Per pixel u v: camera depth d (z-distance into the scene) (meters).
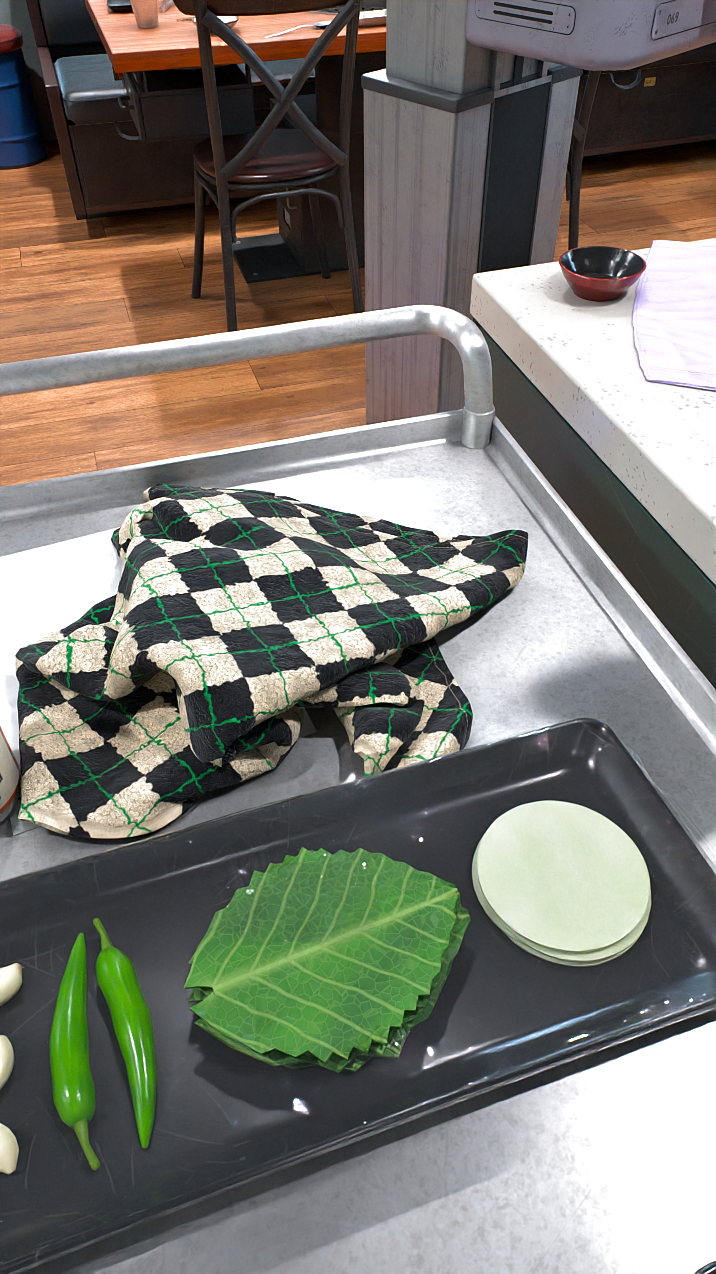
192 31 2.337
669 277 0.827
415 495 0.678
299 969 0.386
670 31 1.044
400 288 1.431
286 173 2.402
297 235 3.038
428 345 1.445
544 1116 0.367
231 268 2.504
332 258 3.054
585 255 0.822
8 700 0.533
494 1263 0.332
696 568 0.597
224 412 2.422
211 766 0.474
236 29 2.349
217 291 2.978
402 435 0.719
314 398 2.470
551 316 0.779
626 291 0.812
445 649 0.559
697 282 0.818
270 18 2.440
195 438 2.330
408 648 0.554
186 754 0.479
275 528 0.584
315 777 0.490
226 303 2.557
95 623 0.563
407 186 1.320
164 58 2.208
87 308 2.894
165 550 0.546
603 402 0.674
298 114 2.278
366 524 0.640
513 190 1.351
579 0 1.012
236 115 2.540
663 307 0.782
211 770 0.473
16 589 0.605
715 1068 0.379
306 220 2.947
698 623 0.607
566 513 0.623
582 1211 0.343
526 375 0.781
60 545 0.639
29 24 3.875
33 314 2.866
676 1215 0.342
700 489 0.592
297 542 0.570
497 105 1.243
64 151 3.104
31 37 3.906
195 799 0.475
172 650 0.466
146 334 2.759
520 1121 0.365
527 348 0.768
